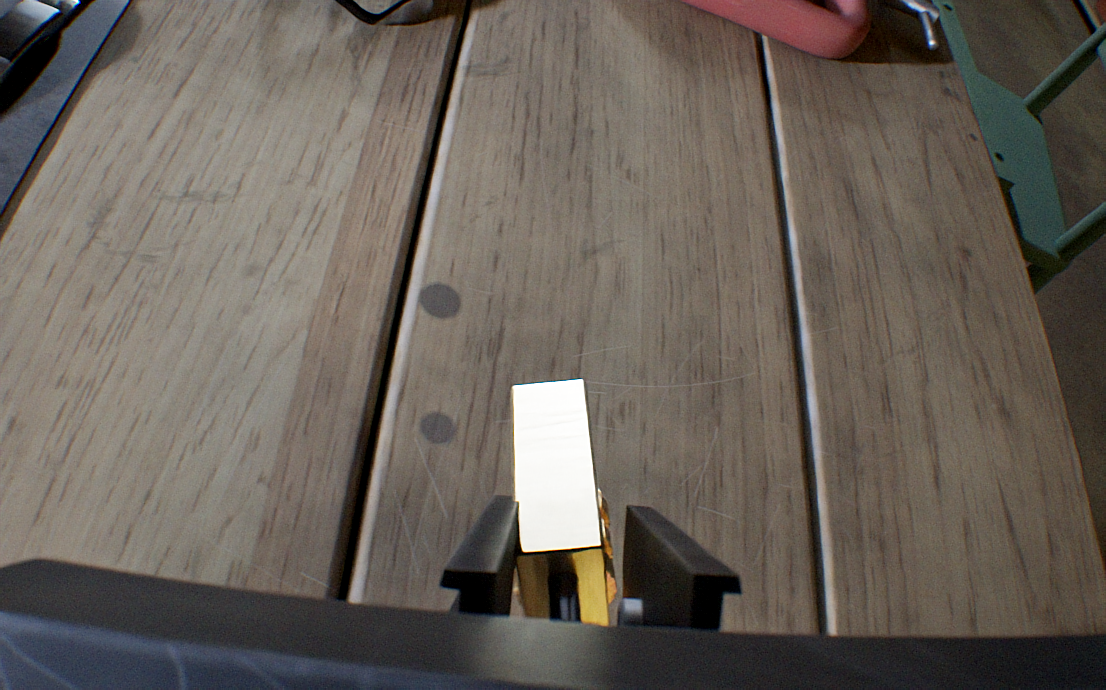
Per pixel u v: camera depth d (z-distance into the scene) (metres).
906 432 0.317
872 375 0.327
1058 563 0.309
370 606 0.067
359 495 0.262
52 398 0.217
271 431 0.235
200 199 0.266
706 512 0.269
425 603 0.224
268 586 0.212
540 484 0.148
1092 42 1.225
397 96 0.320
